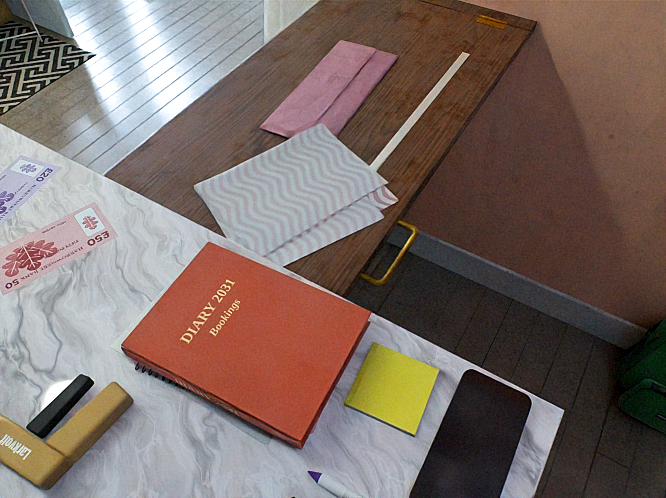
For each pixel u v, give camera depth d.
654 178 1.181
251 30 2.759
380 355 0.560
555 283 1.583
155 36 2.735
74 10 2.910
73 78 2.514
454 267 1.768
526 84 1.187
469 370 0.546
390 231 0.749
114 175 0.815
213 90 0.946
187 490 0.486
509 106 1.249
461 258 1.715
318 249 0.719
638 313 1.489
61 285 0.629
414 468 0.495
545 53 1.116
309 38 1.048
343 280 0.688
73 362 0.567
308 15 1.103
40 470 0.476
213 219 0.757
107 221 0.690
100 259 0.652
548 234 1.463
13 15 2.886
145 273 0.638
